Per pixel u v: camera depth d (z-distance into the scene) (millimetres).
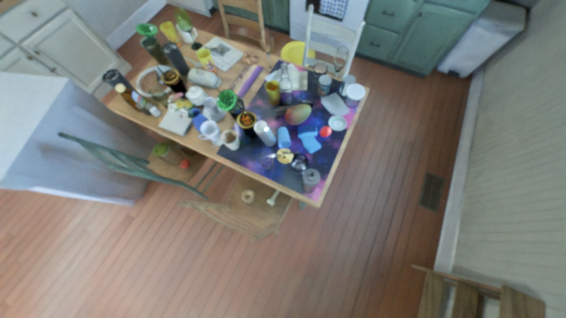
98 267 1557
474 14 1498
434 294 1254
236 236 1619
